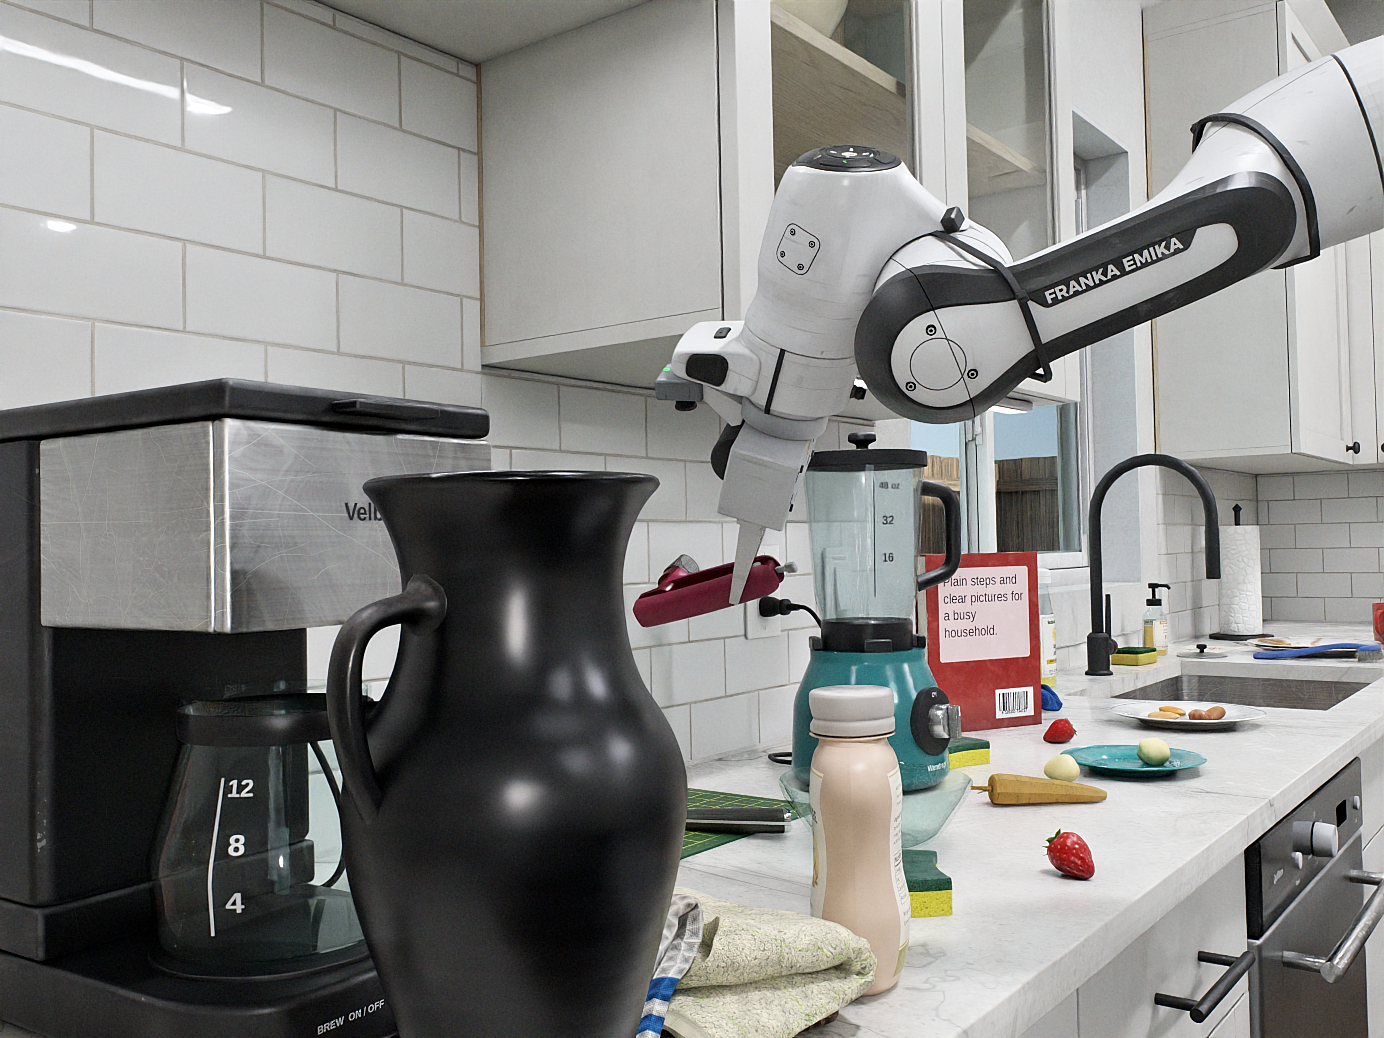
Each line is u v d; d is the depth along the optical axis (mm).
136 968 666
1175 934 1070
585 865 492
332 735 497
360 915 522
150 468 626
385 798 498
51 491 675
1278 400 2901
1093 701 2028
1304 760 1461
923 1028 679
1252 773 1388
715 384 881
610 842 498
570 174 1189
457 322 1238
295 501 626
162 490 620
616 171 1153
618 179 1151
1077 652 2581
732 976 640
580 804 492
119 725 720
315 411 639
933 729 1308
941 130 1396
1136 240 706
